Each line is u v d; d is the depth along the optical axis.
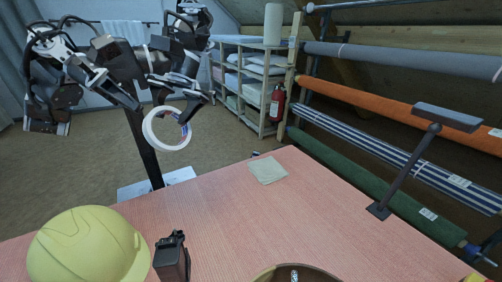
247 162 0.878
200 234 0.572
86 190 1.685
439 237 1.029
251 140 2.466
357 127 2.828
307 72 2.254
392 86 2.367
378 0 1.060
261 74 2.264
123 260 0.435
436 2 1.186
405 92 2.312
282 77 2.183
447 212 1.526
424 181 1.041
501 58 0.741
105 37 0.373
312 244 0.549
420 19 1.351
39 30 0.336
